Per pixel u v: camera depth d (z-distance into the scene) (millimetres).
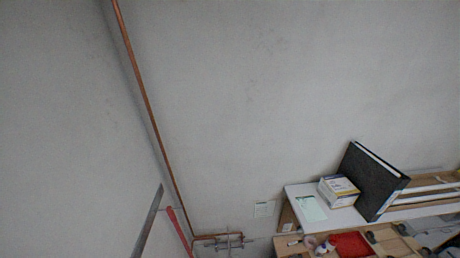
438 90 662
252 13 464
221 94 589
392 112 702
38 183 251
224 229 1105
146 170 613
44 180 261
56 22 298
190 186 837
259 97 608
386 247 1119
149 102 579
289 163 812
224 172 803
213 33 483
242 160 771
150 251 587
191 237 1126
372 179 654
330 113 675
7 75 222
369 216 678
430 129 781
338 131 731
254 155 761
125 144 494
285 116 663
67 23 321
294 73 571
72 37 331
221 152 733
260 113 645
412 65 592
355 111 681
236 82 570
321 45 528
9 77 224
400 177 577
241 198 930
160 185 722
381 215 716
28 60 249
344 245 1144
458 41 558
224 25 474
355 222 695
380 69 590
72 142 317
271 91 600
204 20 463
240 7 454
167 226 768
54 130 283
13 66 229
